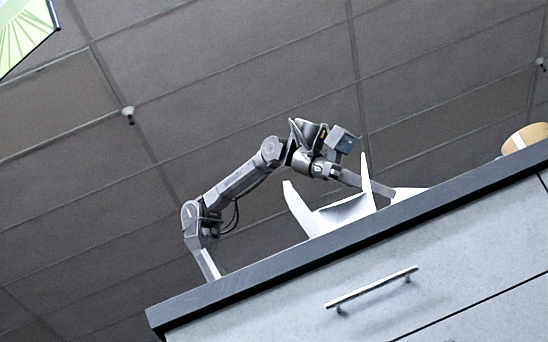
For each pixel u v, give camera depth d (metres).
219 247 6.548
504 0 5.302
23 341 6.619
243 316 1.659
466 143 6.661
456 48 5.543
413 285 1.642
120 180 5.353
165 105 4.926
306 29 4.839
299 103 5.401
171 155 5.346
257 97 5.189
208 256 2.282
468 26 5.391
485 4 5.264
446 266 1.649
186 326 1.665
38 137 4.727
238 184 2.255
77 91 4.543
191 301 1.650
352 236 1.663
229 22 4.557
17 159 4.816
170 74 4.722
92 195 5.378
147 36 4.412
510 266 1.633
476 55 5.697
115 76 4.567
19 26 2.866
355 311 1.636
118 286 6.464
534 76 6.191
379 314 1.628
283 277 1.668
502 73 6.009
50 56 4.263
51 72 4.351
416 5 5.024
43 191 5.152
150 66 4.608
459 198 1.673
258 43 4.785
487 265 1.640
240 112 5.249
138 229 5.901
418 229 1.687
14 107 4.456
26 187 5.057
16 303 6.113
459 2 5.151
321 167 2.088
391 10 4.978
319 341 1.621
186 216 2.312
